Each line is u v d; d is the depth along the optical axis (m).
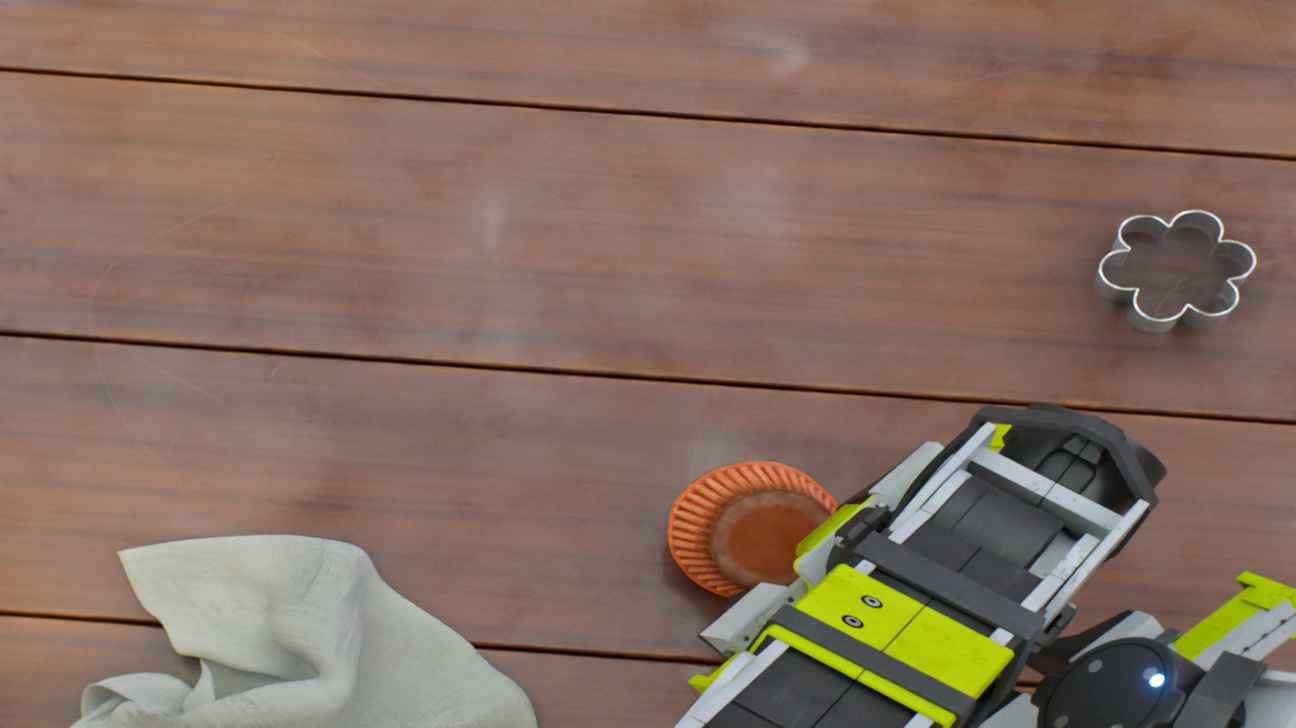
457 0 1.770
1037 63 1.765
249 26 1.763
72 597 1.657
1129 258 1.729
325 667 1.606
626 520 1.677
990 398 1.703
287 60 1.757
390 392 1.697
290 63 1.756
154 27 1.761
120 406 1.691
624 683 1.649
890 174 1.742
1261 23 1.775
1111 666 1.343
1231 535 1.681
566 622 1.658
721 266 1.723
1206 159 1.749
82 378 1.696
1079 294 1.722
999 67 1.764
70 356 1.700
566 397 1.698
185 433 1.687
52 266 1.716
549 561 1.669
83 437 1.685
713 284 1.720
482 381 1.700
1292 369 1.711
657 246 1.726
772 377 1.703
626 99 1.753
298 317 1.709
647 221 1.731
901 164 1.744
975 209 1.737
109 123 1.743
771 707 1.196
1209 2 1.779
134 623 1.660
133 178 1.733
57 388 1.694
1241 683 1.316
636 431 1.692
